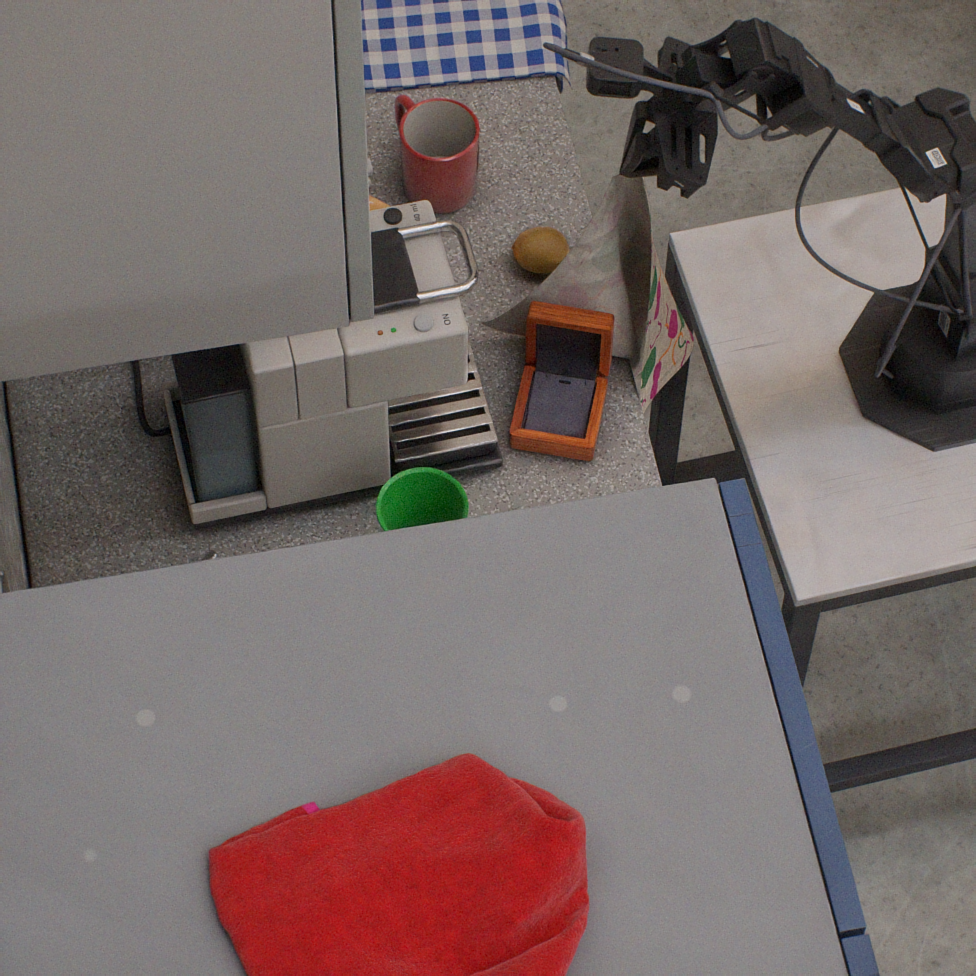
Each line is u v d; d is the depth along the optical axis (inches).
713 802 64.60
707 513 68.36
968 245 112.89
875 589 117.52
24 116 76.00
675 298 127.75
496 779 63.60
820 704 144.90
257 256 83.49
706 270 124.44
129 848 63.88
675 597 67.22
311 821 63.50
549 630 66.75
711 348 122.42
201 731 65.36
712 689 66.03
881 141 103.99
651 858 63.90
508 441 110.92
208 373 102.29
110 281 83.12
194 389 101.95
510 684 66.04
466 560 67.66
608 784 64.80
